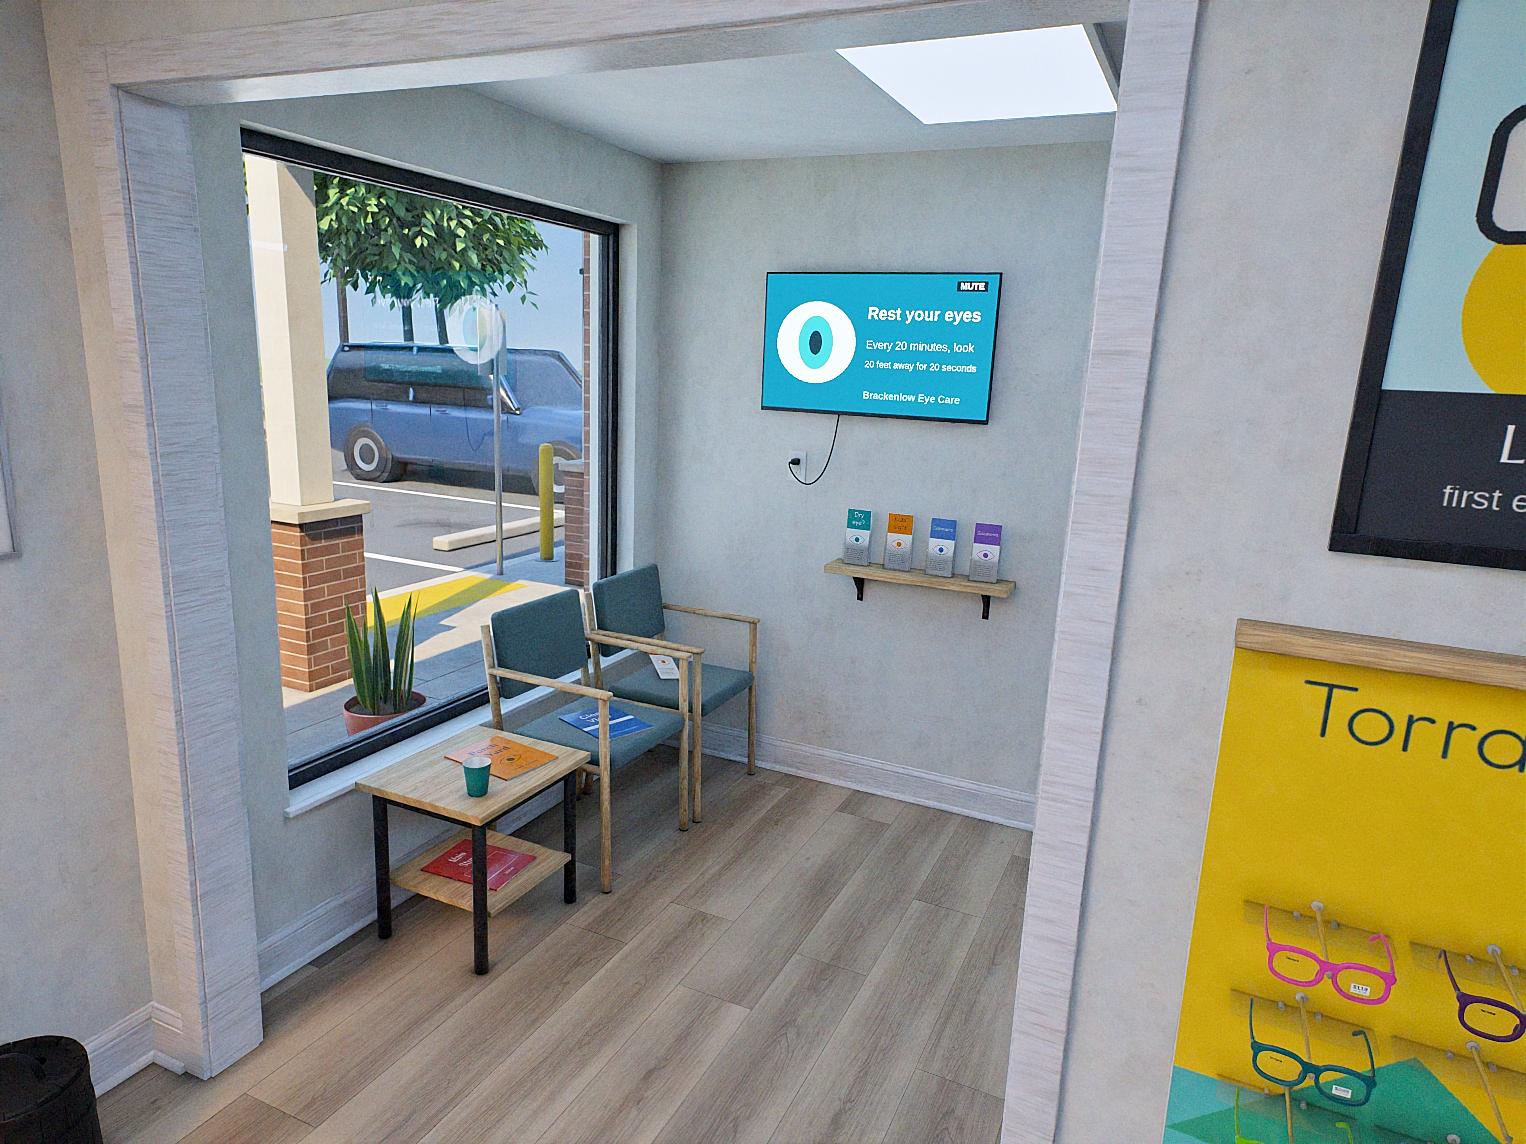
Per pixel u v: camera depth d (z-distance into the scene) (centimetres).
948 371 351.4
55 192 196.6
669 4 134.9
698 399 401.9
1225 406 116.2
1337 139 107.0
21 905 208.7
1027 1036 140.1
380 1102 227.4
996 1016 265.6
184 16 175.8
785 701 410.3
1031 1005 138.9
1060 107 272.1
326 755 288.6
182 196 198.9
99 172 190.4
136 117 189.3
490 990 267.3
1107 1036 136.7
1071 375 338.2
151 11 179.0
